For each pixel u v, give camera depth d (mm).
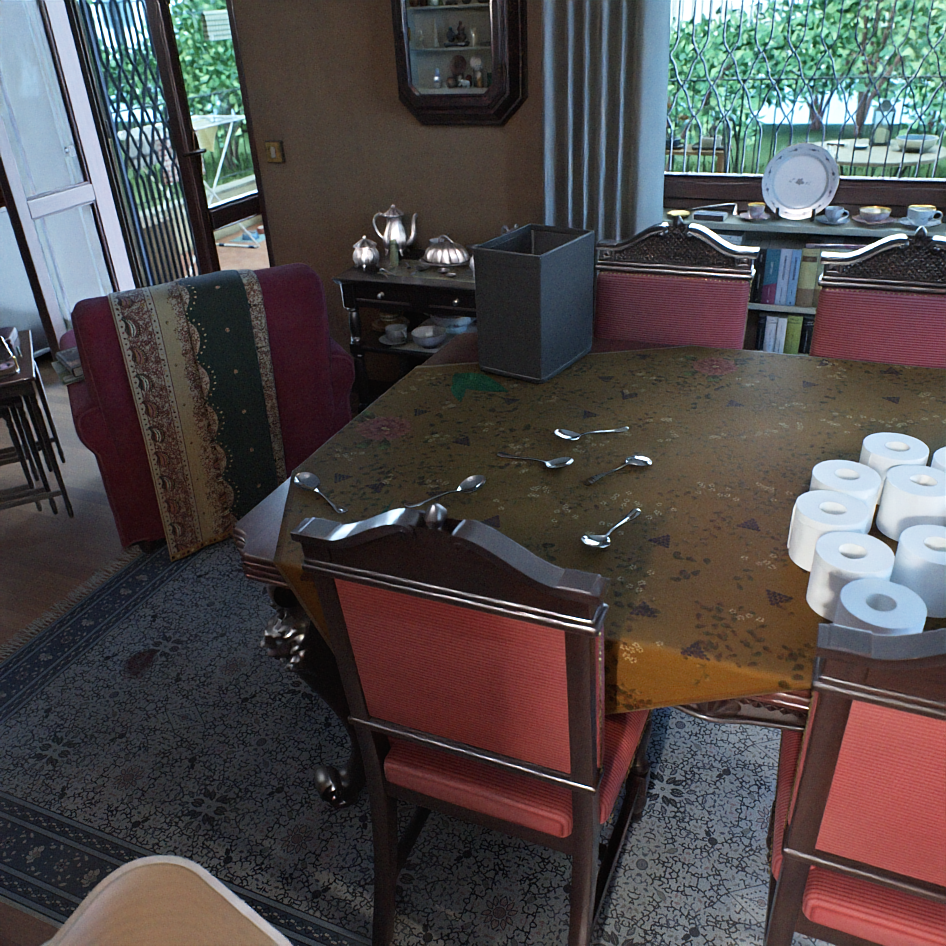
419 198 3503
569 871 1825
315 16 3313
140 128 4704
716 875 1800
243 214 3790
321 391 2929
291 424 2938
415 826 1765
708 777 2022
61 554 3004
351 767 1974
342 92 3417
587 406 2031
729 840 1872
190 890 968
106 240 4485
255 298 2660
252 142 3674
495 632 1185
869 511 1486
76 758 2172
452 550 1110
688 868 1818
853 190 3079
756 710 1375
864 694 976
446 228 3519
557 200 3201
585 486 1708
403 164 3460
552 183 3145
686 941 1680
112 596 2765
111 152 4489
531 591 1107
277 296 2694
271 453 2878
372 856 1881
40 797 2069
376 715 1435
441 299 3177
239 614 2651
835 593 1294
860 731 1022
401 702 1379
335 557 1225
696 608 1360
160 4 3161
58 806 2043
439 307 3189
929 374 2090
